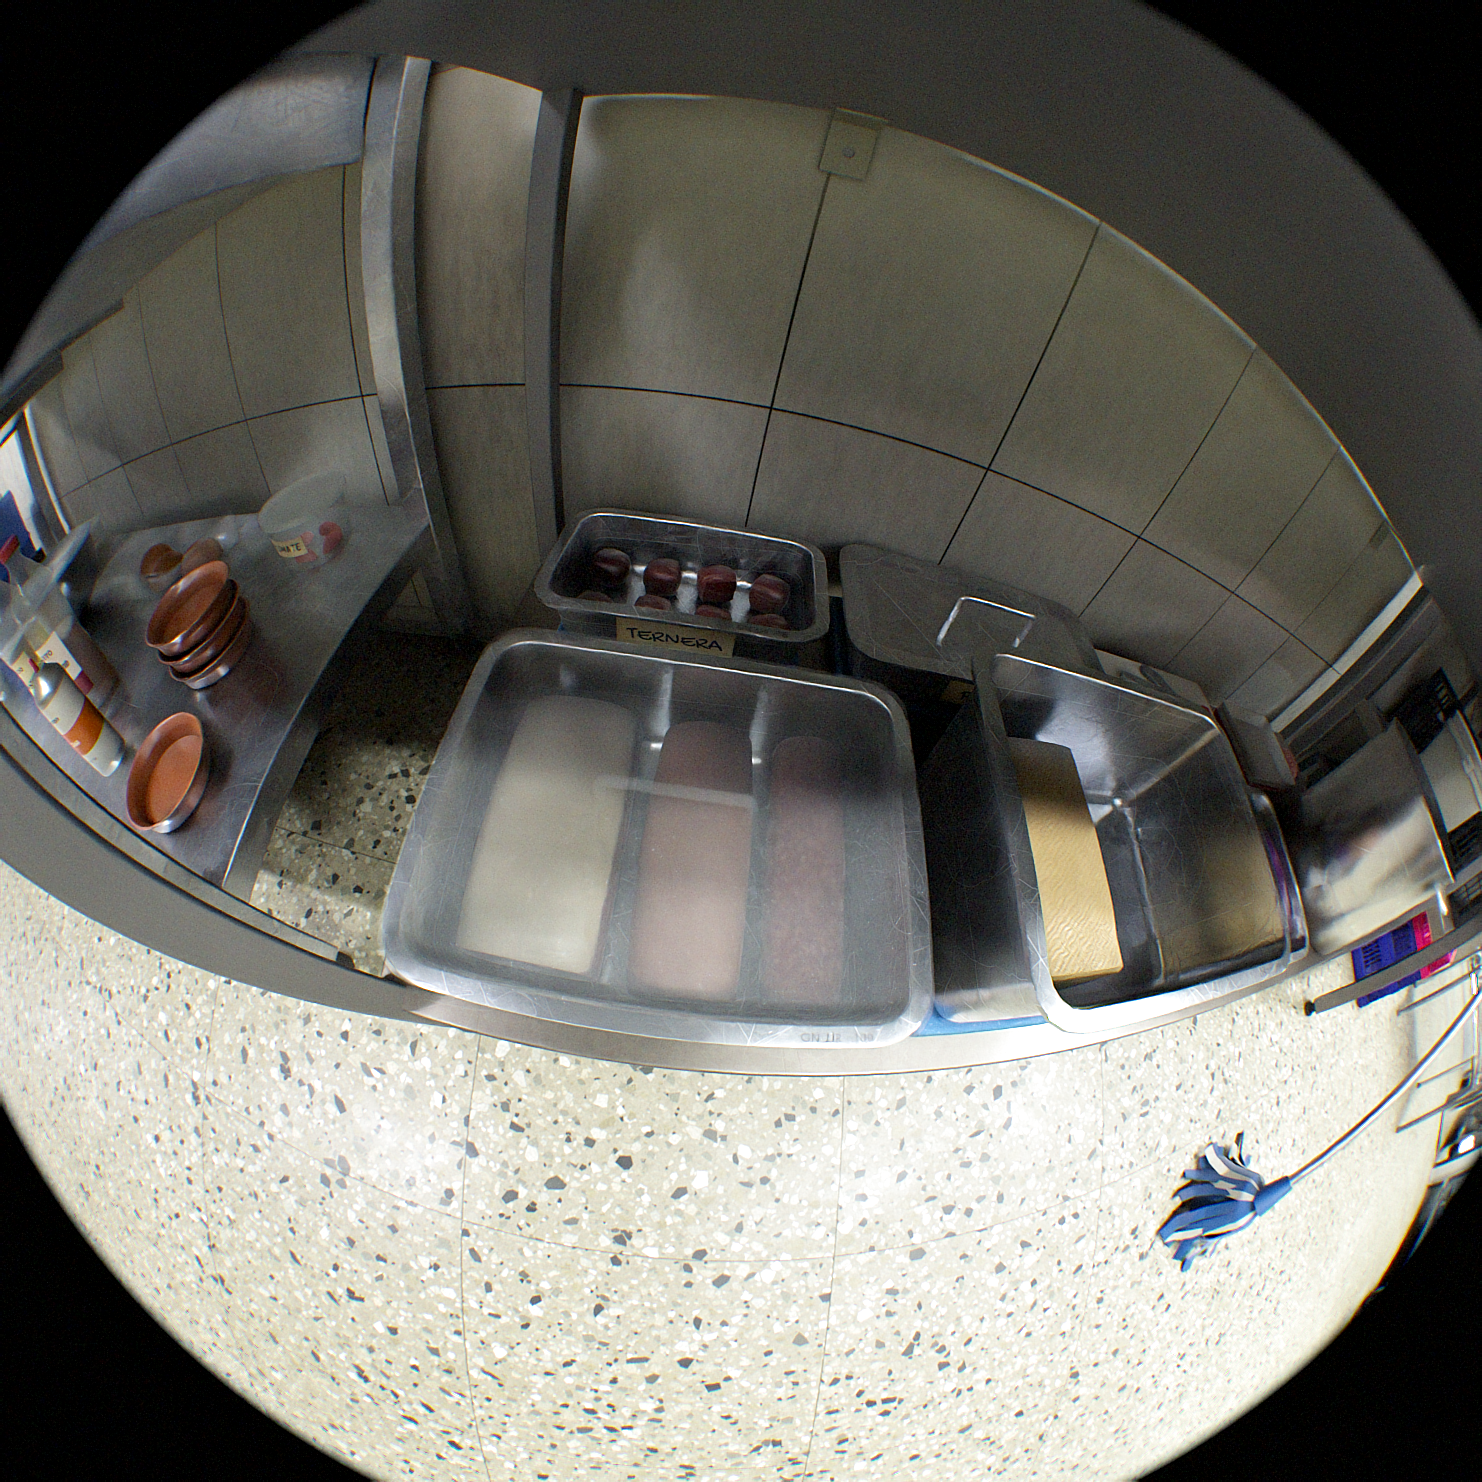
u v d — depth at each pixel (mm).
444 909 283
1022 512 523
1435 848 218
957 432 454
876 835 363
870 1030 250
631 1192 372
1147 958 375
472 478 517
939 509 537
